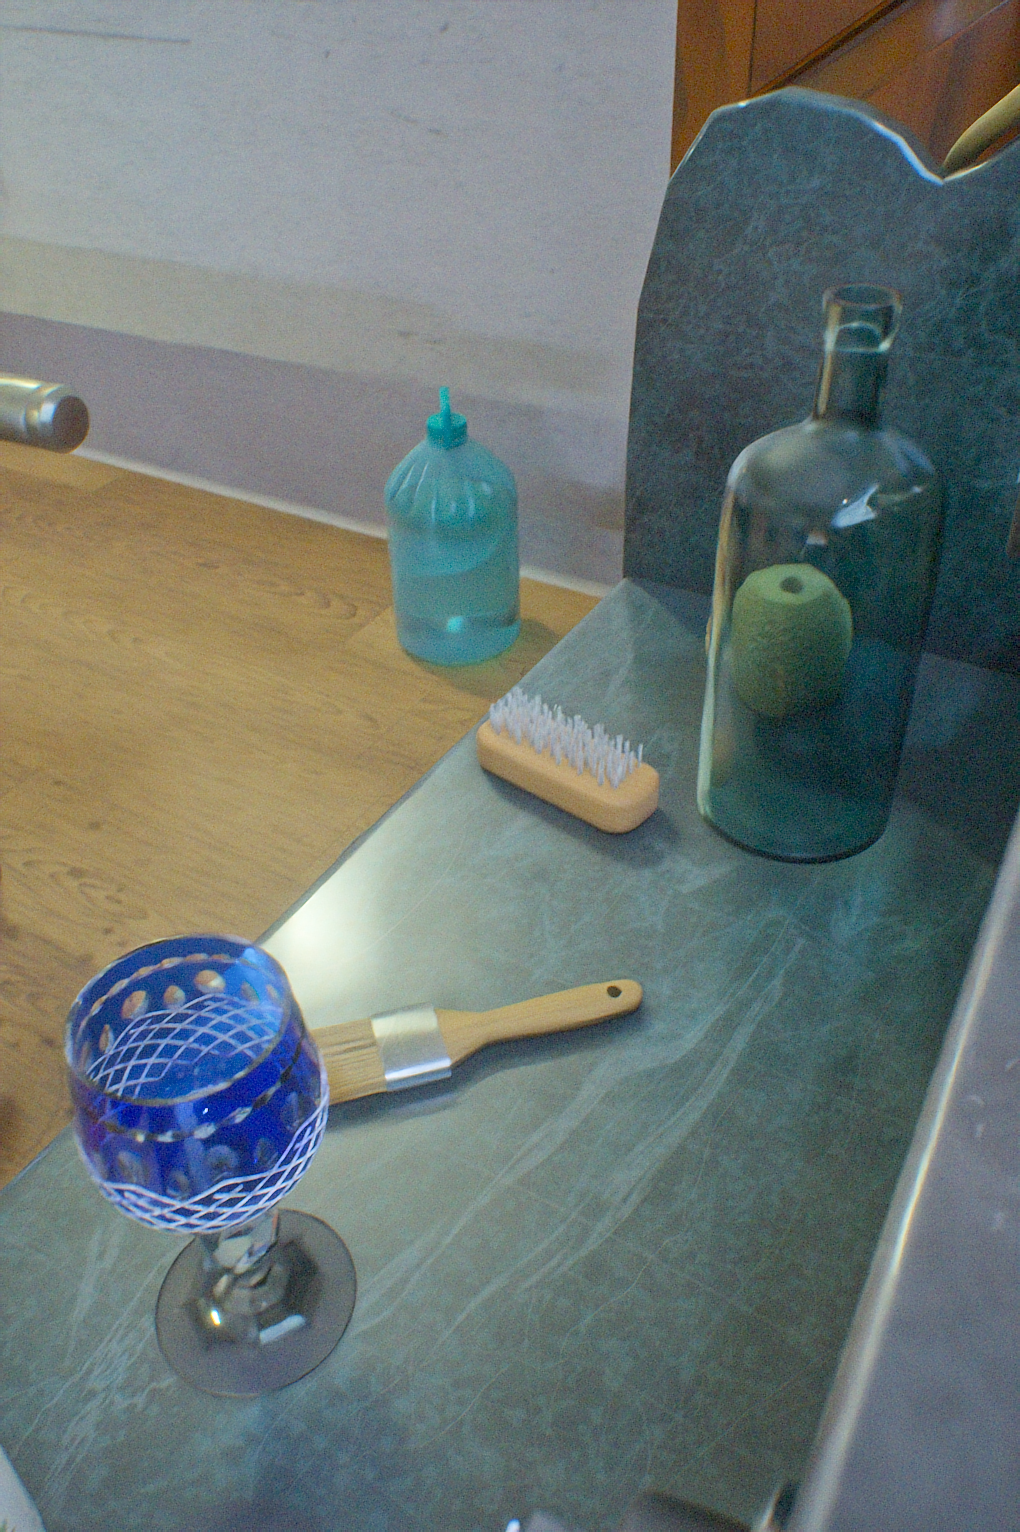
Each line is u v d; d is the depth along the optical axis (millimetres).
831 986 512
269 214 2267
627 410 2108
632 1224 430
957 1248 180
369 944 536
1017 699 664
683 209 638
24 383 1177
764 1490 363
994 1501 154
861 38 910
